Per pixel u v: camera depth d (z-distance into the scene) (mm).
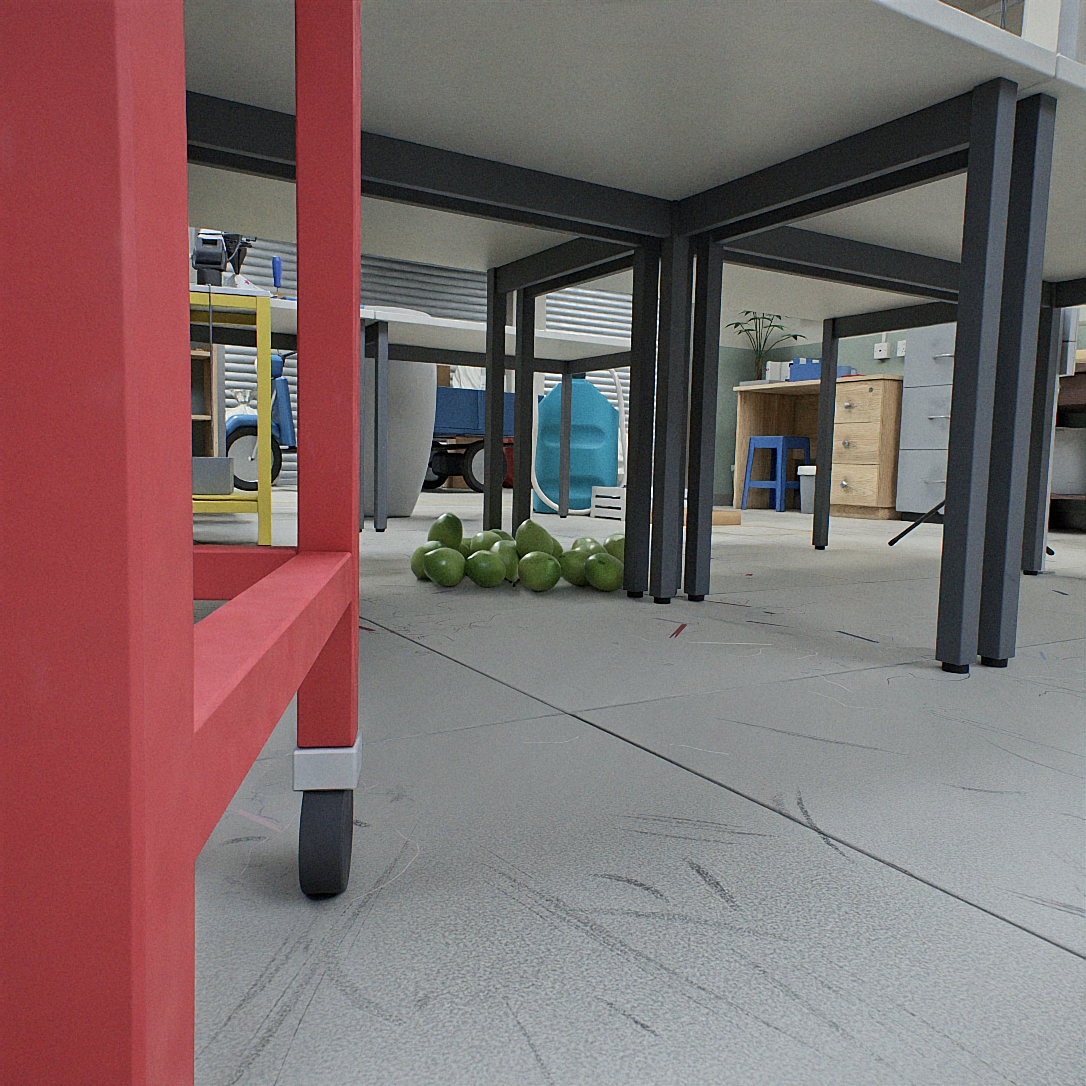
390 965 461
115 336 133
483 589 1811
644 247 1680
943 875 581
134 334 135
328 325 497
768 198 1420
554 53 1047
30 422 133
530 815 658
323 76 485
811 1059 397
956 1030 421
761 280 2275
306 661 331
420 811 660
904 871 587
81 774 138
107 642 137
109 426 134
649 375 1709
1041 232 1157
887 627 1490
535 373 4443
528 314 2250
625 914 518
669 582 1670
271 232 1913
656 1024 418
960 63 1055
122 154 132
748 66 1070
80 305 132
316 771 513
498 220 1537
